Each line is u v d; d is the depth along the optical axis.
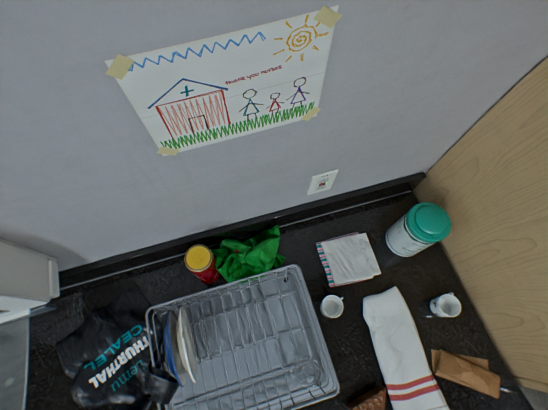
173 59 0.424
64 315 1.023
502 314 0.955
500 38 0.586
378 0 0.437
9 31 0.353
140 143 0.555
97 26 0.364
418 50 0.546
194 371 0.891
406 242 0.986
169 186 0.709
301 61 0.489
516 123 0.756
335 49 0.489
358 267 1.065
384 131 0.762
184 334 0.927
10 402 0.950
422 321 1.020
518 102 0.741
